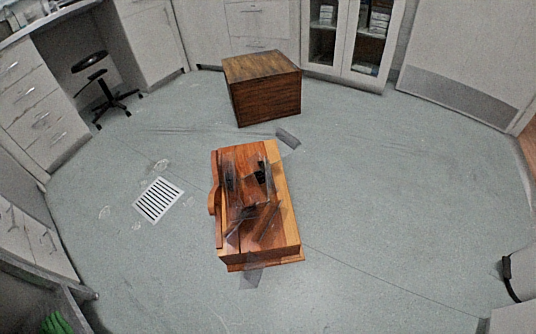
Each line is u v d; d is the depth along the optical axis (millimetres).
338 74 1324
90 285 605
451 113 1178
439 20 860
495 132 1042
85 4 774
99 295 583
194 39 1509
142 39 1257
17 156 768
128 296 591
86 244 719
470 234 643
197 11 1278
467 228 661
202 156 1017
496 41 720
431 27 919
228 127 1154
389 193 808
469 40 826
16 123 712
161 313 561
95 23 1188
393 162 915
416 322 491
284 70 979
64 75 1165
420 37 1003
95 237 743
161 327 532
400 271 605
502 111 947
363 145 998
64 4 791
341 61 1242
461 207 725
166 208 827
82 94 1376
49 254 490
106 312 546
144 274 647
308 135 1066
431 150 953
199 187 892
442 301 514
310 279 624
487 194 747
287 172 915
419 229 692
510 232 607
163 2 1234
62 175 1027
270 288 614
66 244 715
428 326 474
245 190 714
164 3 1246
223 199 695
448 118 1138
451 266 581
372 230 713
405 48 1242
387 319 514
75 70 985
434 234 670
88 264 660
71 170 1048
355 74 1257
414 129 1067
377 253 656
